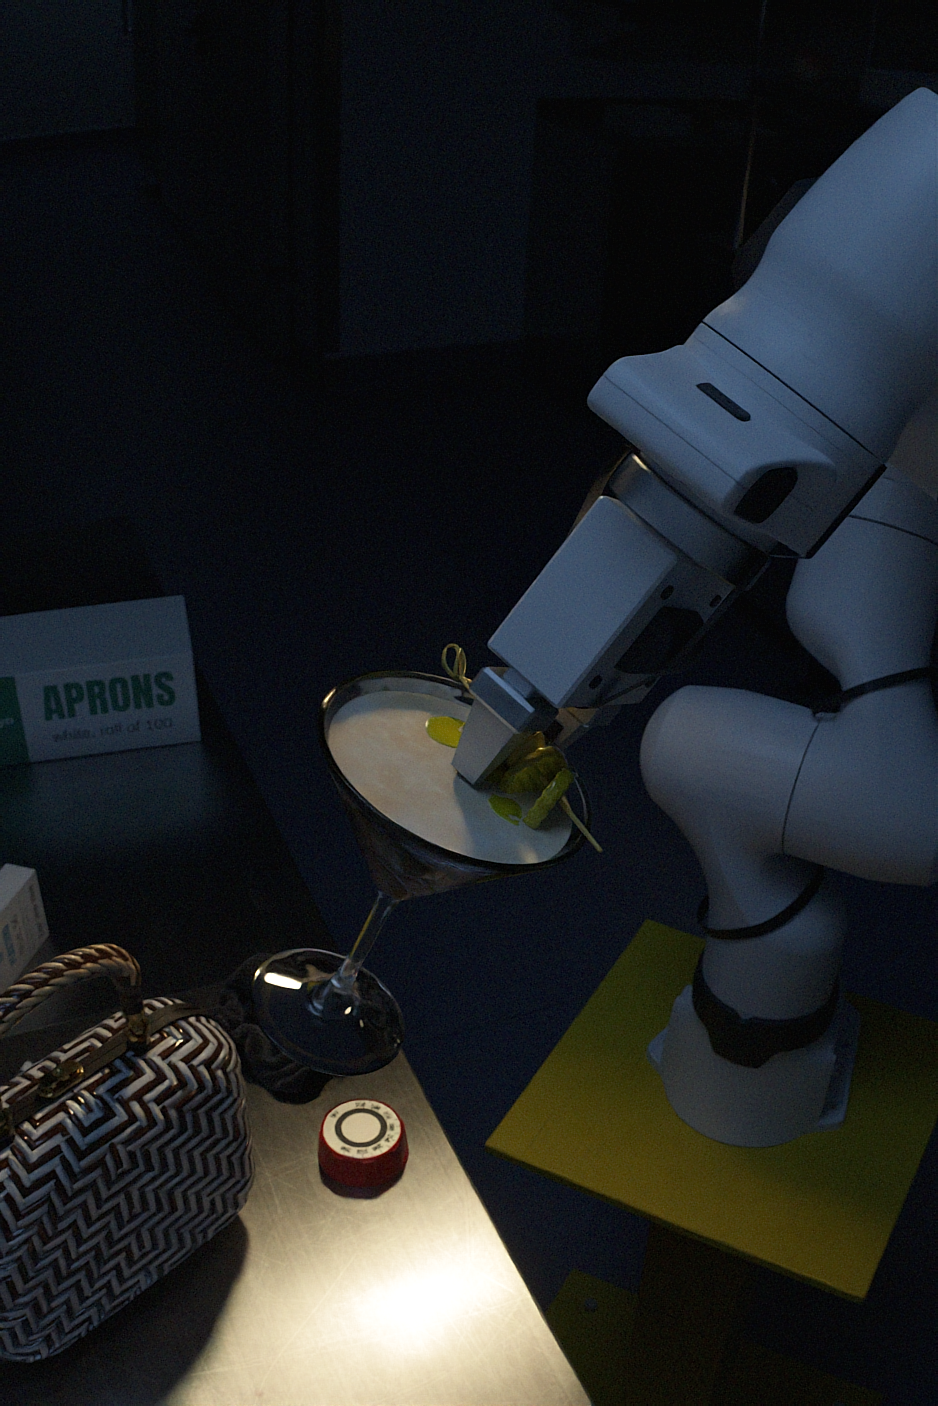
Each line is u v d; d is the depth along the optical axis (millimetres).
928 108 459
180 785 1308
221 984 1070
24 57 7287
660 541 505
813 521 513
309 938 1158
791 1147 1218
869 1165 1206
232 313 5174
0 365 4670
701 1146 1213
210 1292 856
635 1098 1251
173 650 1305
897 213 459
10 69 7295
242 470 3994
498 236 4421
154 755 1343
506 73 4075
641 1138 1216
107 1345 818
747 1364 1848
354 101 3938
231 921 1167
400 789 539
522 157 4279
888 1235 1148
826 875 1136
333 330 4381
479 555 3641
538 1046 2304
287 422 4299
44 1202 712
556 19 4023
